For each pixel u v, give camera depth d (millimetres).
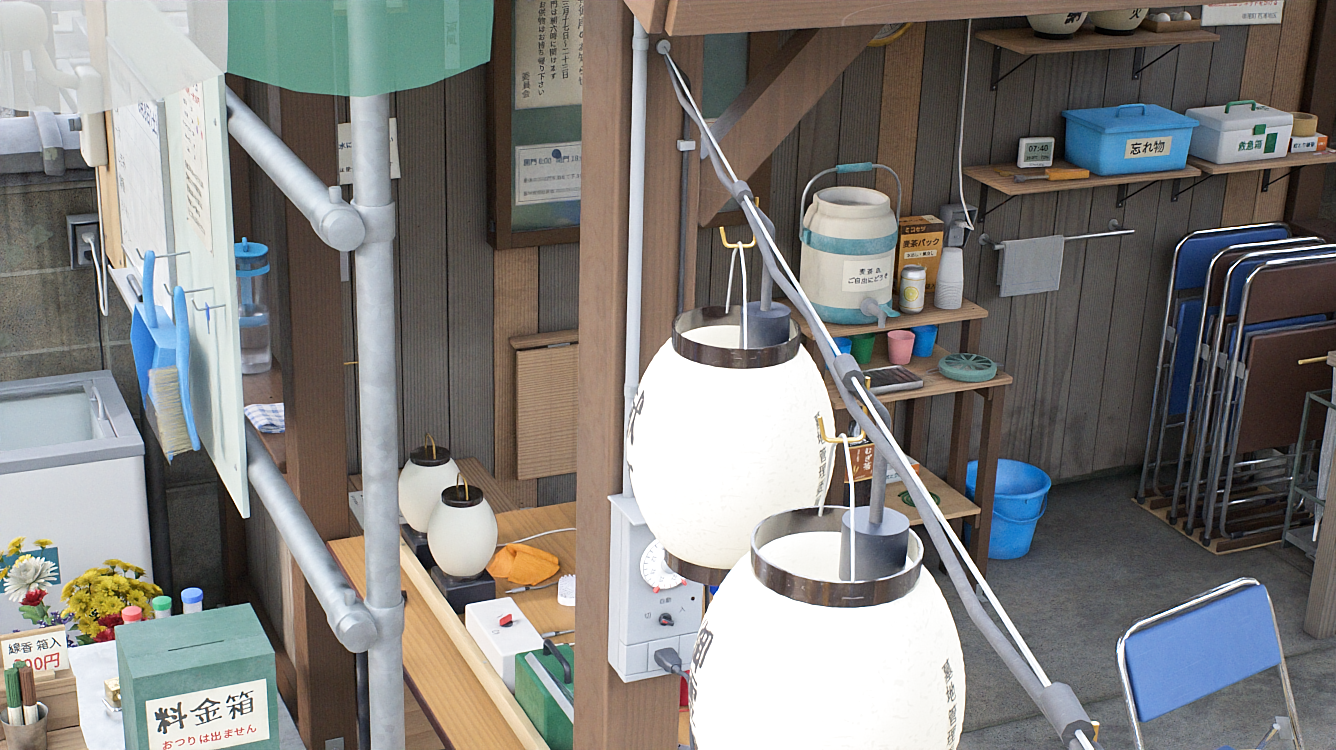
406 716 4208
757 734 1144
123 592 3925
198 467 4785
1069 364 5667
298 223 3624
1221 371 5490
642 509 1592
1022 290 5379
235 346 2994
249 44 1756
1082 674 4887
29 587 3792
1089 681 4855
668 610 2235
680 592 2233
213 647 2712
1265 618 3666
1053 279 5414
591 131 2112
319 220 2390
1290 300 5373
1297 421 5546
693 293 2160
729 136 2144
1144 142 5202
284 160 2605
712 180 2155
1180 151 5263
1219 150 5343
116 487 4079
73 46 1689
